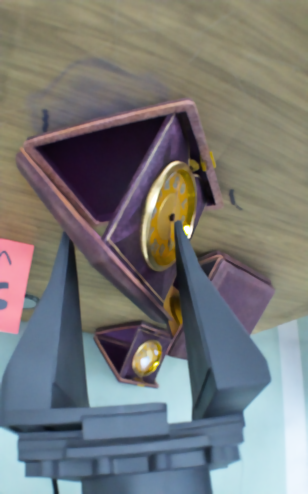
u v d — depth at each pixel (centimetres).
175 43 12.6
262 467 55.9
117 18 11.7
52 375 12.3
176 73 13.9
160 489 11.9
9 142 17.5
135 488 11.9
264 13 11.3
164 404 11.8
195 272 14.8
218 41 12.5
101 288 35.4
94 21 11.8
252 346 12.9
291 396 65.1
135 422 11.4
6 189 21.1
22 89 14.5
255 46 12.5
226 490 51.2
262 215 23.1
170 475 12.3
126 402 50.2
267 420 60.3
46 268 31.5
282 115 15.6
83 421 11.4
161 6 11.3
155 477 12.1
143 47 12.8
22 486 39.0
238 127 16.4
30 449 11.3
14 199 22.1
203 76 14.0
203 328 13.3
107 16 11.6
